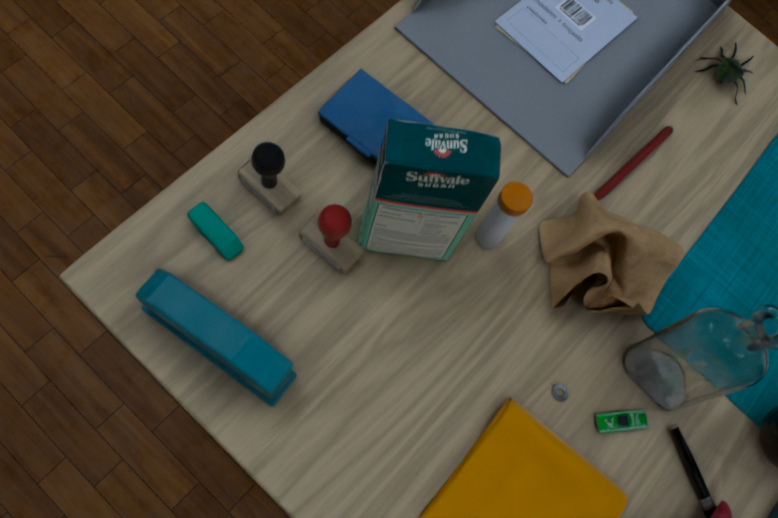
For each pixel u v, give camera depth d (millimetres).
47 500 1245
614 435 648
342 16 1704
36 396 1304
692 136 780
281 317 642
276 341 634
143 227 654
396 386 635
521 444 622
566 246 670
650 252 662
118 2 1630
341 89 715
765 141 793
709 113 795
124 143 1508
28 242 1403
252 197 680
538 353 665
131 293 631
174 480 1289
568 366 665
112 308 624
